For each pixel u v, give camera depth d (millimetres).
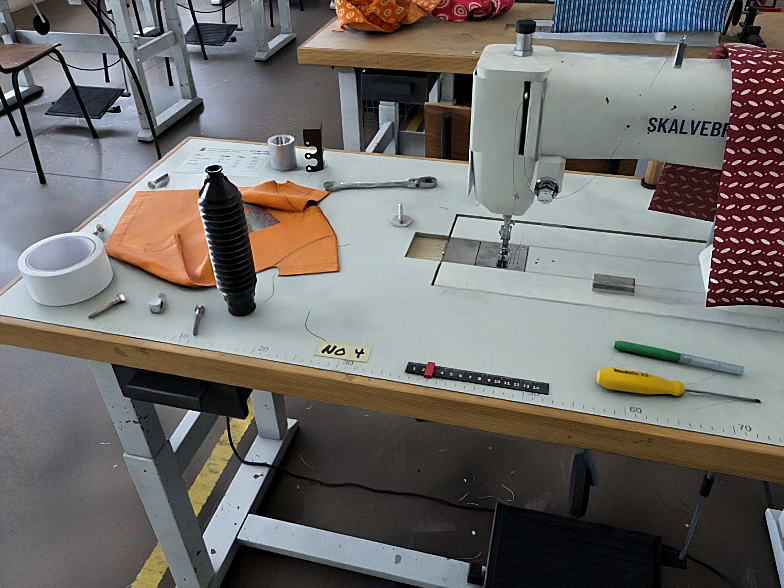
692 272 835
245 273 747
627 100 674
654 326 752
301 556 1302
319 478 1501
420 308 789
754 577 1287
